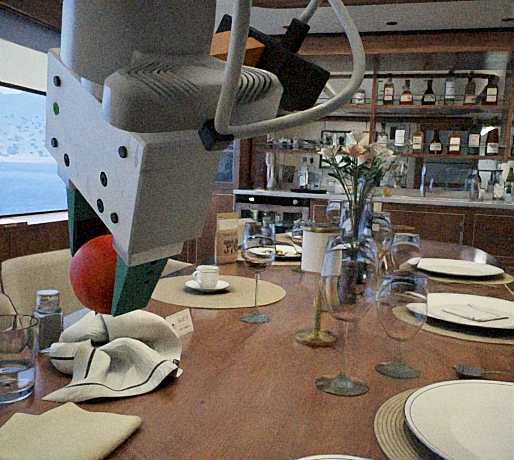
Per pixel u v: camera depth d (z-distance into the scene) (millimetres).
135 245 279
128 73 221
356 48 285
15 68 3302
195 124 233
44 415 632
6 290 1314
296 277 1634
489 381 792
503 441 639
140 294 340
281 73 306
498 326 1142
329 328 1110
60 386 766
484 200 4056
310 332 1017
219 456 598
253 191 4051
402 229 2574
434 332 1106
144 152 246
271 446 624
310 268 984
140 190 258
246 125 242
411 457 607
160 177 260
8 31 3224
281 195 3993
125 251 295
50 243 3323
